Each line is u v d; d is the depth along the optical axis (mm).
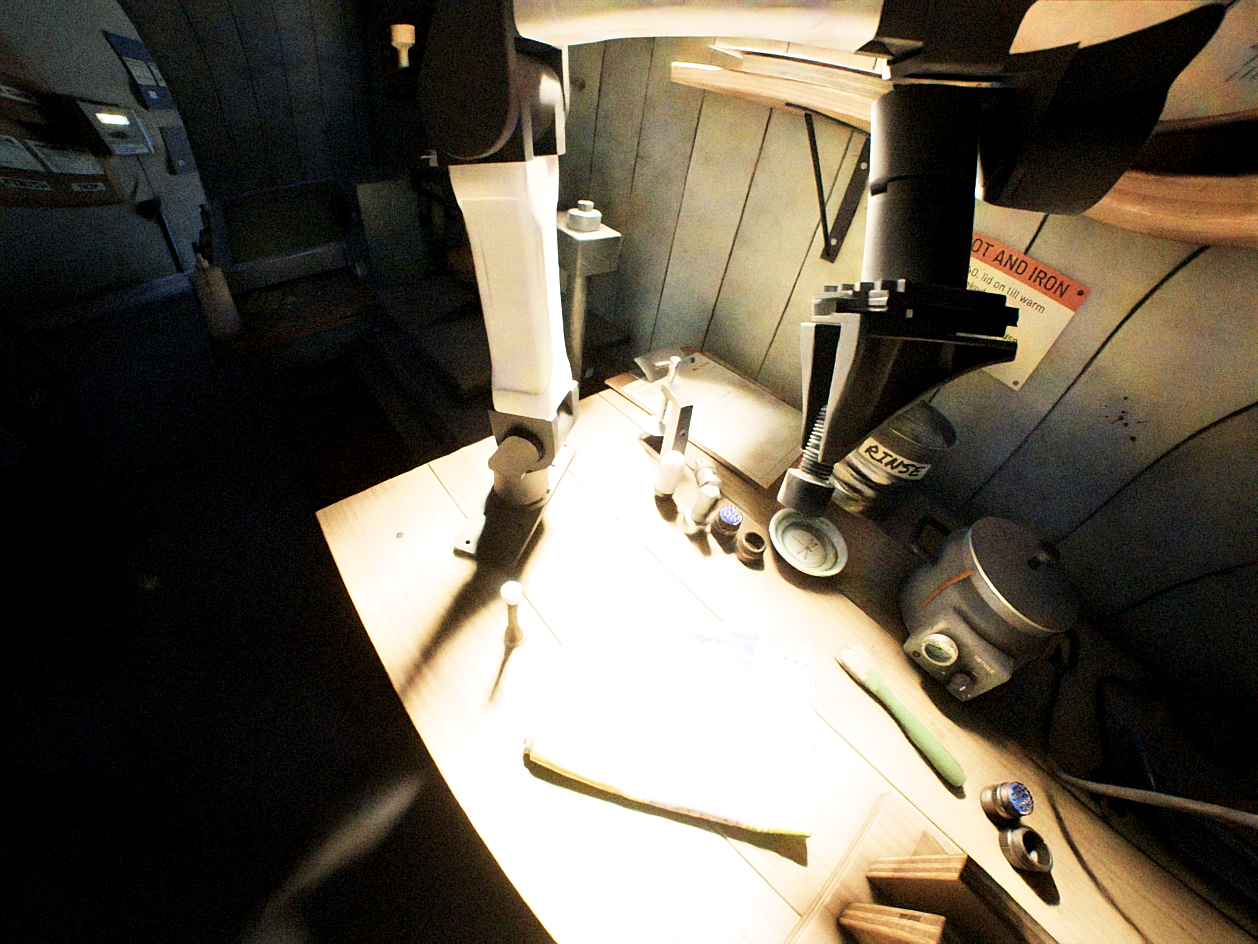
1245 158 172
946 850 255
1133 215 204
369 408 990
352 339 969
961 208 172
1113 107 135
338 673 1094
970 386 509
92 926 633
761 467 573
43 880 664
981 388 498
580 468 537
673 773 299
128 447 1526
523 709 332
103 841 700
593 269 523
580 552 449
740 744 320
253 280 900
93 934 628
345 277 1008
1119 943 236
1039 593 321
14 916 641
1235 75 261
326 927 679
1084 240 343
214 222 1133
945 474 579
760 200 628
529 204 252
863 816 290
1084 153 142
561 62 234
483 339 702
